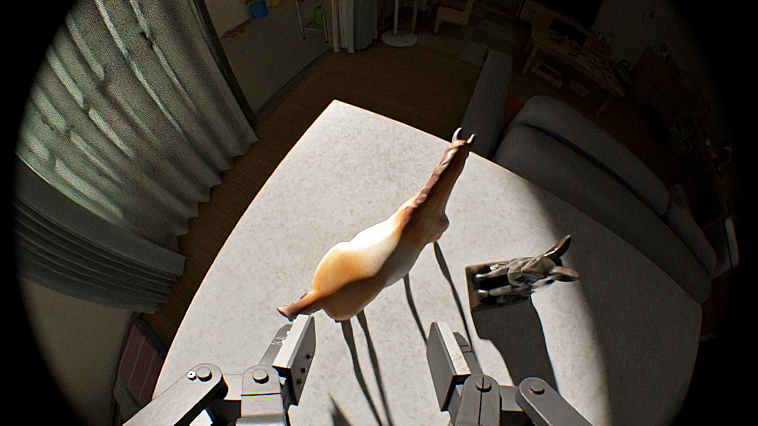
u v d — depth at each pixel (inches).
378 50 69.75
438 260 11.72
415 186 13.39
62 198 12.65
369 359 9.76
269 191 13.09
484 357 9.73
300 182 13.36
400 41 70.36
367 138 14.71
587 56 56.31
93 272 19.11
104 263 20.78
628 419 6.29
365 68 65.02
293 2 94.25
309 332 3.72
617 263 11.47
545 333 10.04
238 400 2.05
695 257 14.66
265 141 53.09
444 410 2.79
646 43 55.35
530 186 13.65
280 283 11.06
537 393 2.05
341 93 59.96
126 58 16.49
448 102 59.59
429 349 3.99
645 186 16.62
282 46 72.07
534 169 20.15
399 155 14.22
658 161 59.19
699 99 42.83
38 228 8.47
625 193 17.71
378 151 14.31
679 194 26.83
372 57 67.76
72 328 15.77
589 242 12.13
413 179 13.57
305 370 3.18
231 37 79.41
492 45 76.14
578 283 11.08
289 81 62.23
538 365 9.34
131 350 27.72
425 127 55.40
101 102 16.22
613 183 18.13
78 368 14.56
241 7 79.72
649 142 63.57
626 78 72.98
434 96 60.36
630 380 7.81
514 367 9.41
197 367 2.16
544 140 19.64
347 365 9.62
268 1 90.75
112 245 21.85
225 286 10.82
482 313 10.63
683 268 14.37
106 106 17.18
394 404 8.86
